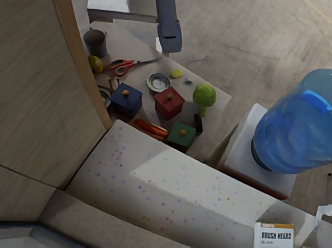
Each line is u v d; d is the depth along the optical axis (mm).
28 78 203
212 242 587
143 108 823
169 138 755
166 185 568
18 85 192
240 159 843
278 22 2627
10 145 216
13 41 157
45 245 283
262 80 2217
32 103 230
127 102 709
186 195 589
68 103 313
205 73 1892
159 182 561
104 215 435
